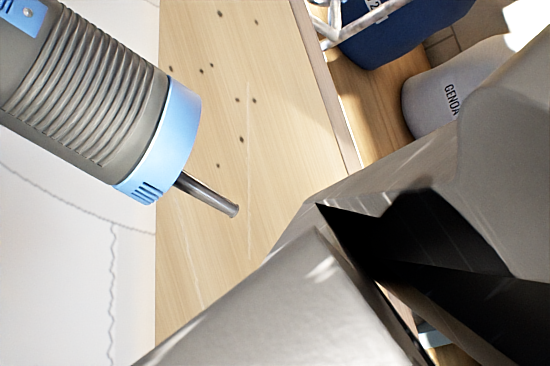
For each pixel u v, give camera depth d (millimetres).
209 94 473
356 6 1833
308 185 515
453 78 1913
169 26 468
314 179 522
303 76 554
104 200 387
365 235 90
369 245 92
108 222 384
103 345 358
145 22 453
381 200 74
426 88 1976
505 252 55
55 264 354
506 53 1825
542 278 53
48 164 370
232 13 518
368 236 89
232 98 488
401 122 2008
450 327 86
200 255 423
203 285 417
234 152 472
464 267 66
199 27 488
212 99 474
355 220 89
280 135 511
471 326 79
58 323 344
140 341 374
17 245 342
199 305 410
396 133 1970
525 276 55
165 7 471
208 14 499
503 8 2091
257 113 501
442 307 83
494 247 57
